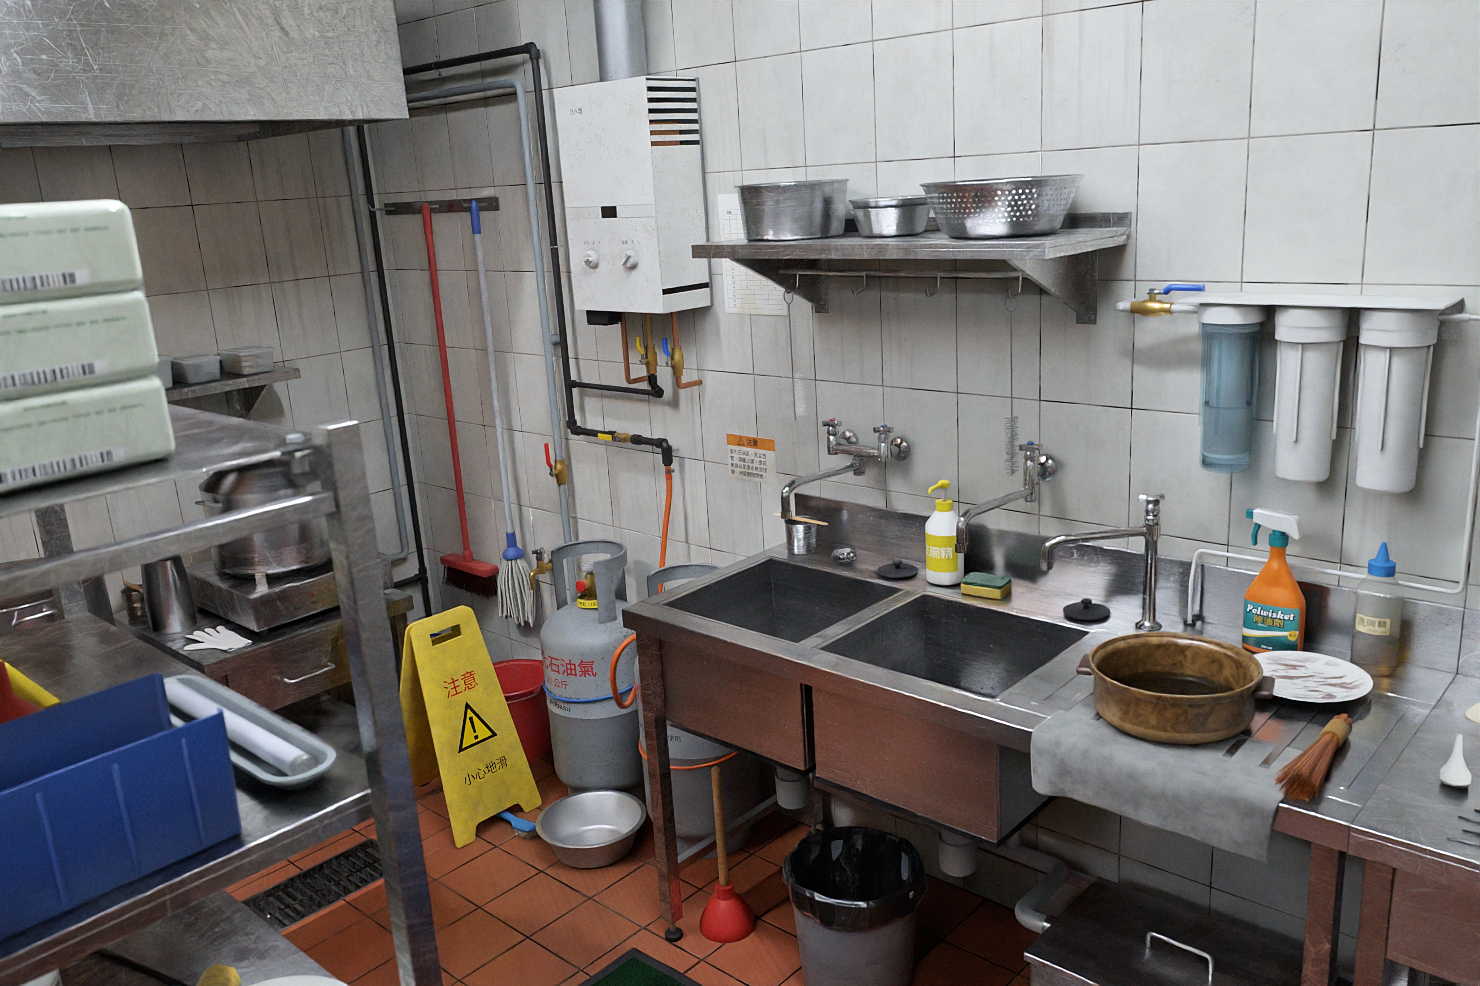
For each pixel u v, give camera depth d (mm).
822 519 2957
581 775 3354
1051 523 2530
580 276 3098
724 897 2814
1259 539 2235
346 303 3953
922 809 2223
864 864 2694
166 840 1040
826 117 2674
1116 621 2365
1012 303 2469
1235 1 2041
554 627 3310
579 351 3462
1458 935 1564
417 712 3414
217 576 3362
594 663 3252
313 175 3809
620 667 3279
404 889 1166
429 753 3519
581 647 3244
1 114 2334
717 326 3060
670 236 2904
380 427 4110
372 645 1102
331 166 3848
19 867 952
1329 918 1691
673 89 2952
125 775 1004
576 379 3502
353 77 2868
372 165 3954
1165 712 1828
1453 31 1840
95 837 993
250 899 3093
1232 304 2047
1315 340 1968
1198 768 1779
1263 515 2122
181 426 1197
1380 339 1898
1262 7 2014
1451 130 1872
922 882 2513
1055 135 2318
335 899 3259
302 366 3867
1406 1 1872
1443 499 2006
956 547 2291
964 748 2119
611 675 2963
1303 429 2022
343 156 3874
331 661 3322
